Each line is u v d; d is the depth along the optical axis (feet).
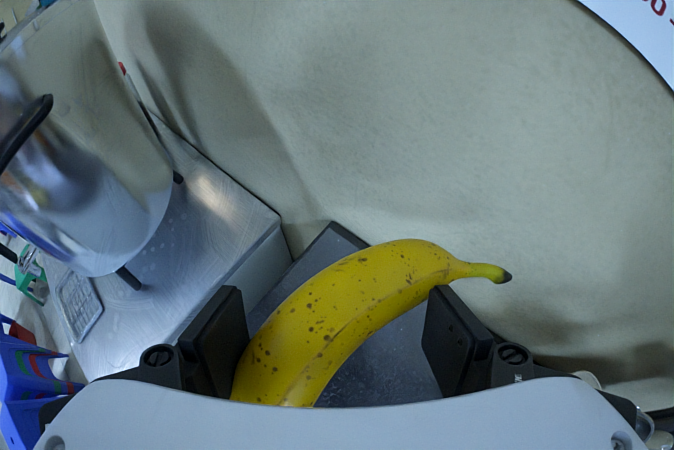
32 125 0.269
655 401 0.322
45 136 0.366
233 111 0.859
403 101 0.432
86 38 0.379
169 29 0.677
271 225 1.332
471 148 0.413
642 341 0.327
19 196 0.350
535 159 0.339
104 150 0.609
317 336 0.278
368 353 0.769
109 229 0.736
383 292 0.307
